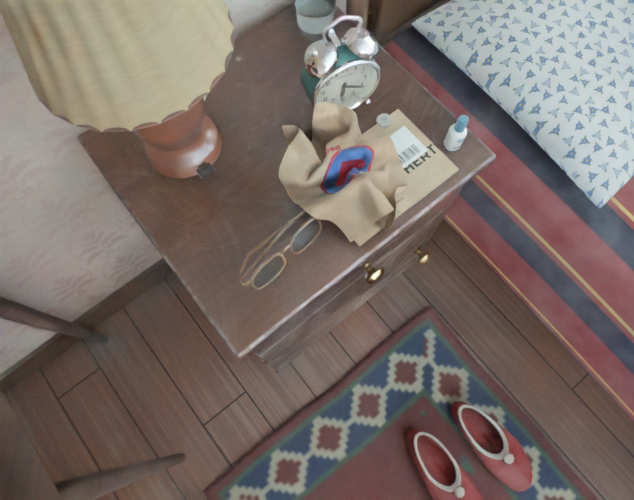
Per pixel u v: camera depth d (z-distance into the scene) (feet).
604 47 2.381
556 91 2.351
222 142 2.160
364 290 3.060
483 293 4.041
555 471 3.572
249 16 2.436
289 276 1.979
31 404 3.740
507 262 3.018
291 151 1.957
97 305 3.738
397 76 2.308
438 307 4.001
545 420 3.708
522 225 2.766
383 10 2.791
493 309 3.997
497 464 3.449
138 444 3.649
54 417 3.709
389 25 2.964
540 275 2.849
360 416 3.706
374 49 1.882
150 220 2.060
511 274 3.058
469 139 2.193
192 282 1.970
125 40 1.234
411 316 3.976
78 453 3.624
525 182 2.603
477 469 3.581
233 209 2.078
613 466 3.595
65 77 1.307
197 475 3.580
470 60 2.524
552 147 2.389
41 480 1.723
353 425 3.685
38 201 2.461
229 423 3.702
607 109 2.300
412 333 3.912
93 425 3.692
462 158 2.161
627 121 2.289
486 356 3.870
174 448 3.642
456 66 2.803
